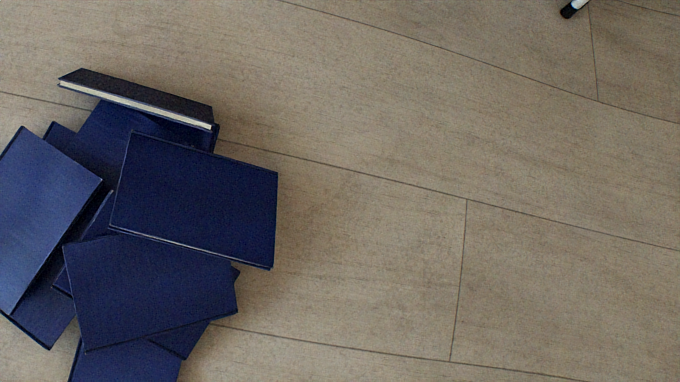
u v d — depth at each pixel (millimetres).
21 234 610
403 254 691
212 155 644
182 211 591
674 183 728
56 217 605
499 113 750
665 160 738
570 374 646
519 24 796
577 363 650
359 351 657
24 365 646
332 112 741
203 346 657
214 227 589
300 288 678
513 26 794
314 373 649
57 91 739
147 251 597
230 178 629
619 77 778
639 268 689
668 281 684
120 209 577
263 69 755
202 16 774
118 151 651
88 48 757
